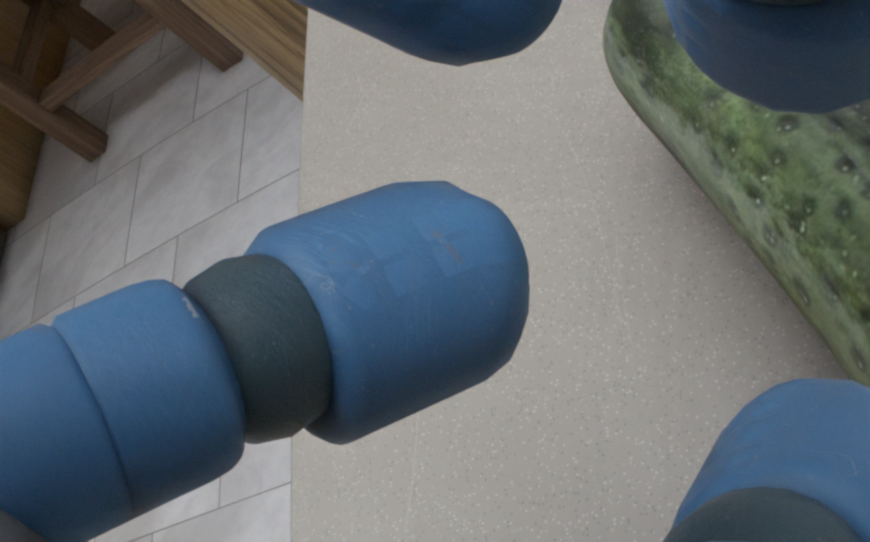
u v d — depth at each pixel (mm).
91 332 92
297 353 99
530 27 100
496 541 225
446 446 240
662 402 213
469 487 233
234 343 97
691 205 223
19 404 87
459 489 234
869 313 140
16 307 2198
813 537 76
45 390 88
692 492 90
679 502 205
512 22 98
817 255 149
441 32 98
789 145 152
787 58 74
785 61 75
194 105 2053
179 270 1879
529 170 251
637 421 215
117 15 2446
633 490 211
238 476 1621
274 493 1567
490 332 110
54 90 2010
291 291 100
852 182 143
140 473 94
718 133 165
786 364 201
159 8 1850
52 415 88
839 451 84
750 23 71
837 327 149
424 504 238
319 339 101
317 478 258
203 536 1625
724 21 72
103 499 93
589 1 259
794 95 82
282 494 1557
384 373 105
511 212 250
